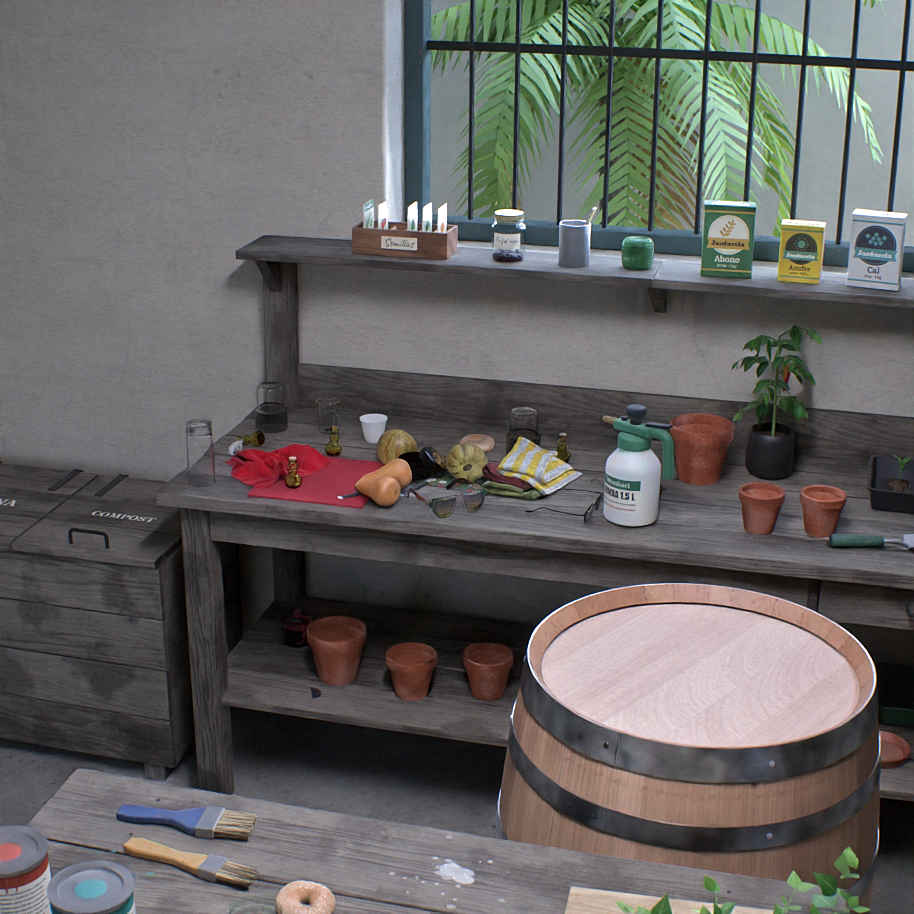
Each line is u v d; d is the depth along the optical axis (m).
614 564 3.255
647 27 4.057
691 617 2.723
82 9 3.797
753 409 3.679
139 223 3.965
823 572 3.084
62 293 4.100
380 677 3.765
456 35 4.795
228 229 3.905
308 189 3.809
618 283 3.479
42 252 4.072
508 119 4.230
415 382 3.890
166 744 3.798
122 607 3.685
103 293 4.066
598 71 4.634
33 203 4.027
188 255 3.960
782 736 2.334
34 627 3.781
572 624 2.704
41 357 4.187
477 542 3.323
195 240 3.940
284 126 3.767
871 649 3.840
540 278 3.524
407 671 3.603
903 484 3.375
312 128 3.750
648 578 3.245
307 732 4.088
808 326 3.597
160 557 3.630
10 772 3.874
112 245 4.009
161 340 4.069
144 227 3.966
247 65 3.736
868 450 3.638
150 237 3.971
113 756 3.859
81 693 3.814
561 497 3.422
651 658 2.576
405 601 4.151
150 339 4.077
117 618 3.701
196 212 3.912
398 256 3.644
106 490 4.017
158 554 3.638
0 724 3.925
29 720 3.893
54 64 3.871
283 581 4.143
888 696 3.667
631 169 4.585
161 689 3.741
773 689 2.474
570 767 2.364
